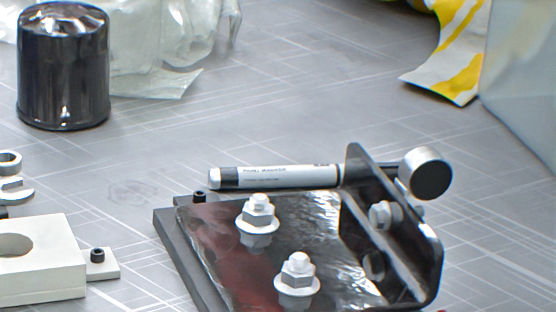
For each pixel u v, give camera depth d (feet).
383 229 2.805
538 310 2.738
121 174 3.159
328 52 3.733
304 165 3.109
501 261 2.885
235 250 2.789
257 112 3.427
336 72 3.629
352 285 2.692
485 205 3.075
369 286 2.690
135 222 2.989
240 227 2.852
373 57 3.714
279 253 2.783
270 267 2.740
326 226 2.871
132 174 3.160
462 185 3.147
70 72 3.239
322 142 3.304
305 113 3.428
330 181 3.106
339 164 3.116
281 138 3.316
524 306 2.749
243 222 2.857
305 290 2.659
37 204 3.045
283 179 3.092
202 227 2.860
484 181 3.165
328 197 2.969
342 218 2.898
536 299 2.770
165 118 3.391
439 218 3.024
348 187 2.967
